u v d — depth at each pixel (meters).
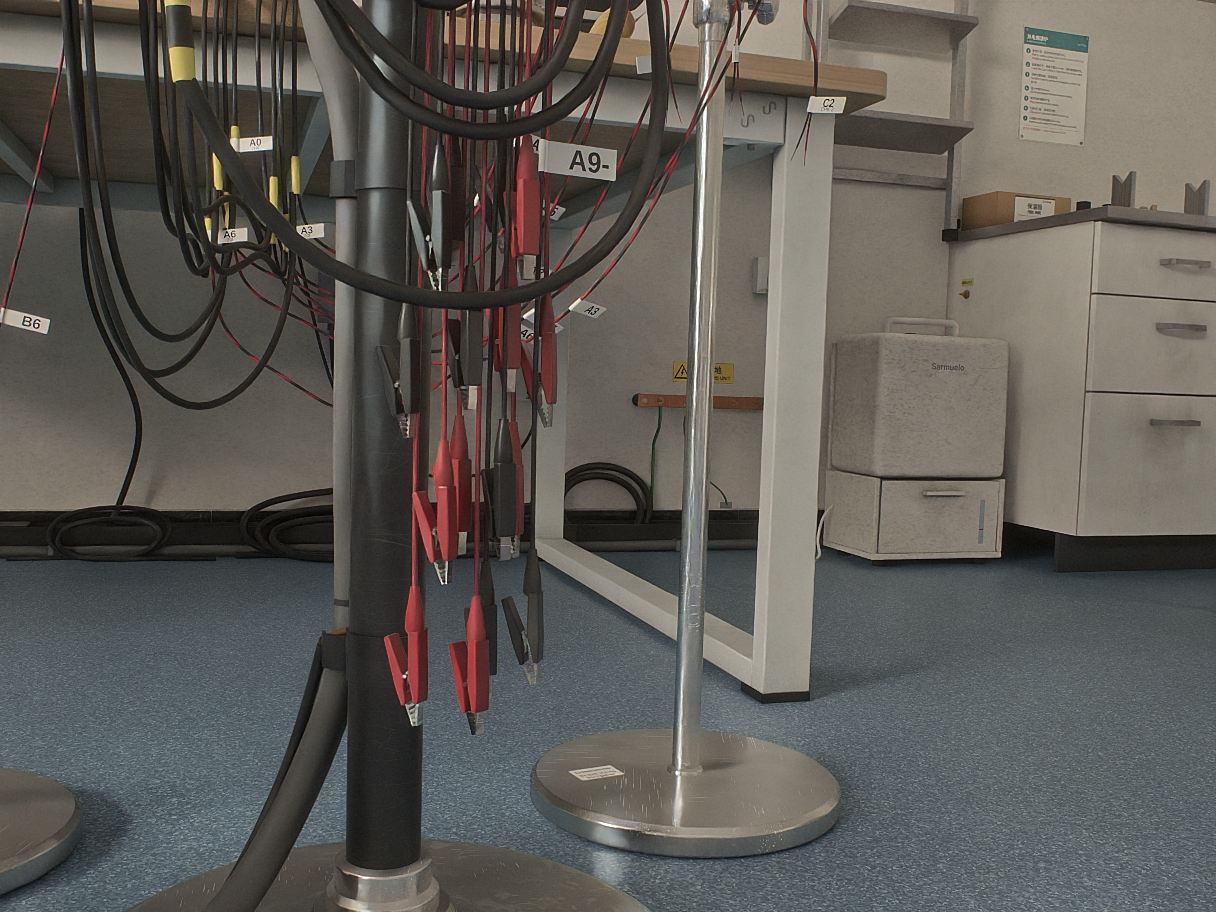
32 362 2.441
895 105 2.993
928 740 1.359
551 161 0.498
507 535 0.489
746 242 2.899
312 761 0.762
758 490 2.960
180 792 1.112
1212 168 3.309
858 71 1.412
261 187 2.323
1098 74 3.170
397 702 0.728
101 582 2.154
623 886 0.942
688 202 2.847
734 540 2.840
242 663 1.606
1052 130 3.137
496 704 1.452
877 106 2.978
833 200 2.961
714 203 1.093
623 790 1.083
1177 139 3.265
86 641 1.697
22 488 2.454
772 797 1.077
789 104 1.442
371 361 0.713
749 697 1.523
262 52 1.258
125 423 2.505
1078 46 3.142
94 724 1.310
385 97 0.450
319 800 1.106
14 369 2.432
